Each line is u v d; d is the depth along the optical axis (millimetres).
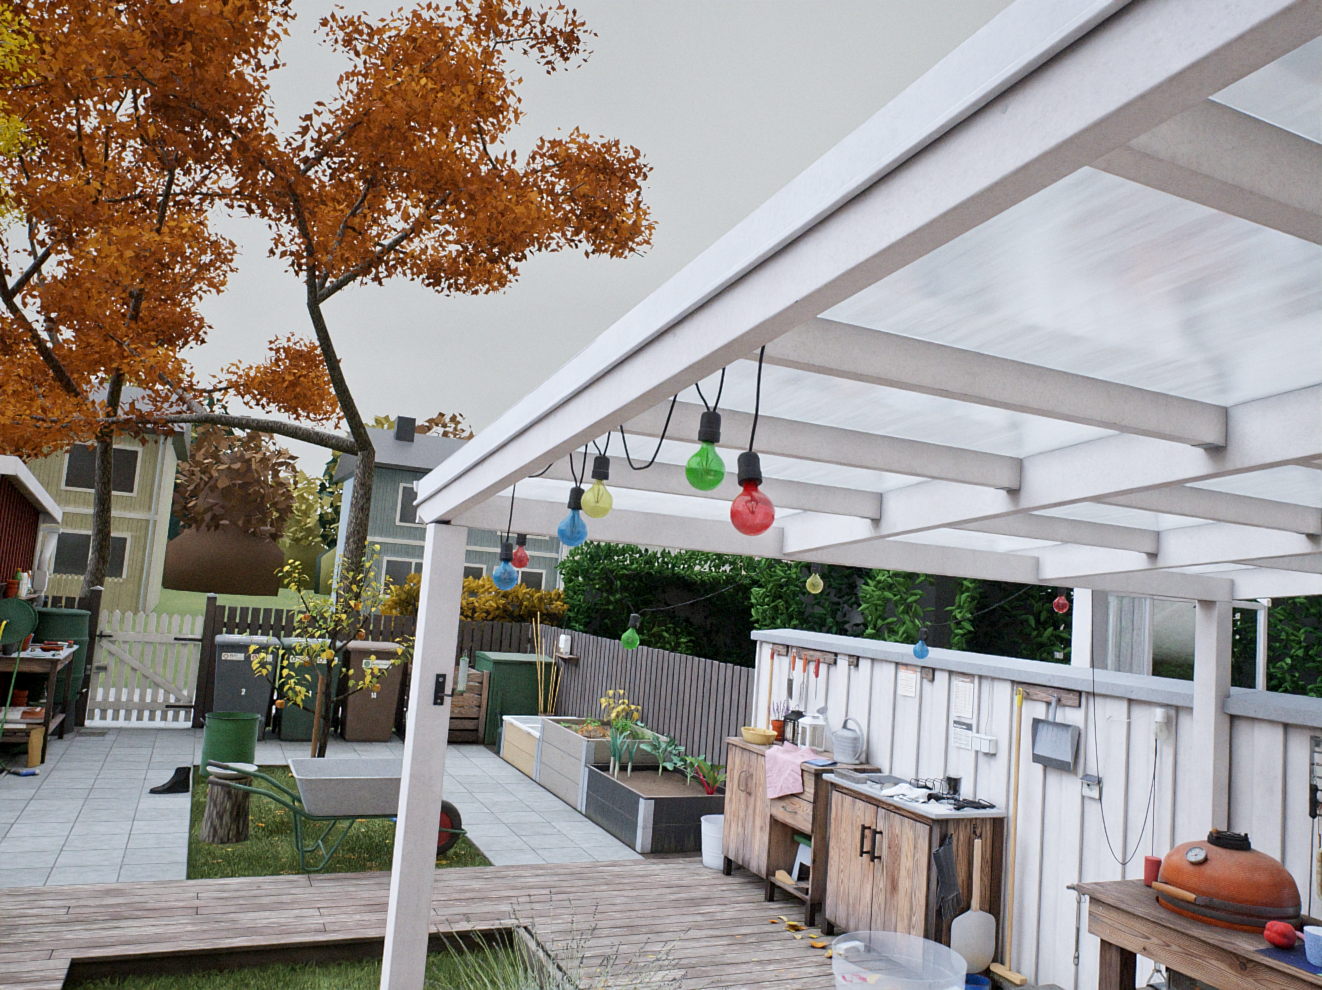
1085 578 3702
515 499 2796
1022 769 4976
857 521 2807
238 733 8447
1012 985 4881
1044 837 4803
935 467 2154
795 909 5968
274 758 9254
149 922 4945
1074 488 2112
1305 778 3722
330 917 5215
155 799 7388
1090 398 1666
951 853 4800
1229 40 630
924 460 2142
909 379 1508
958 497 2438
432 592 2682
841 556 3248
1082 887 3623
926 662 5616
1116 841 4410
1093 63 731
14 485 8686
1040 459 2209
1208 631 4016
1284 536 2795
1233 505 2556
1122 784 4414
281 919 5130
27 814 6709
